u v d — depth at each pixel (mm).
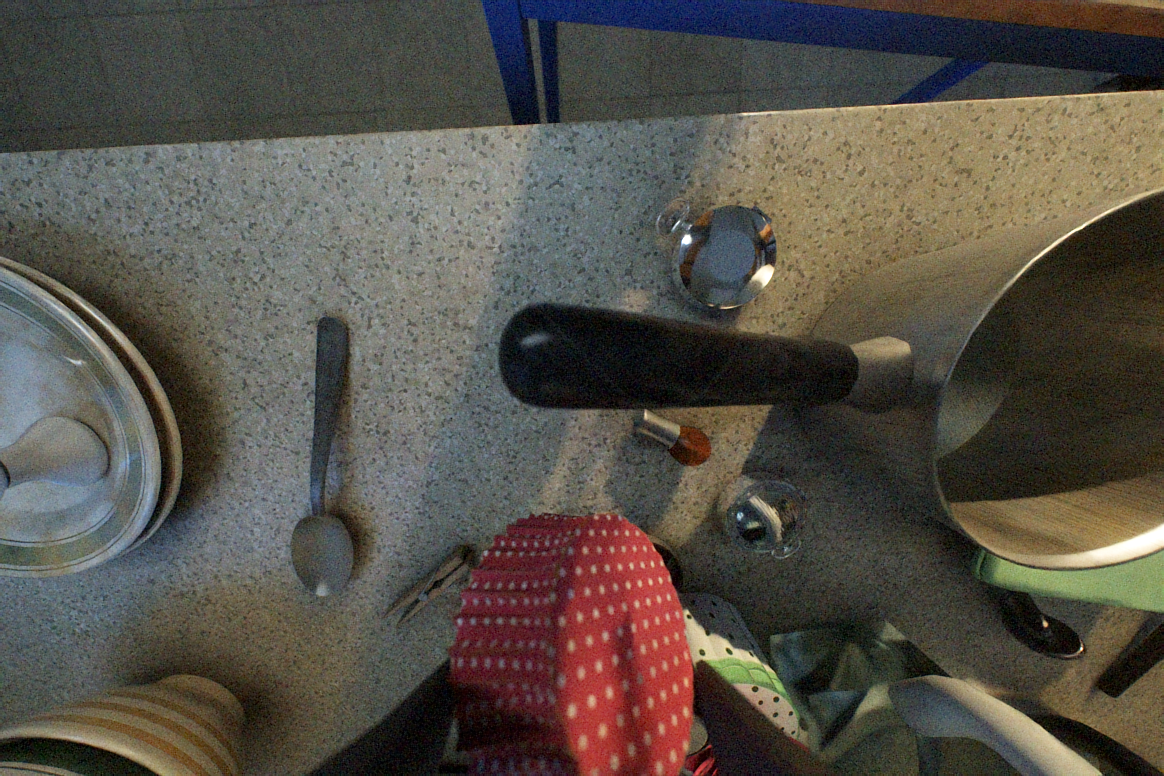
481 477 169
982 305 89
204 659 195
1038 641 174
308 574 174
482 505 173
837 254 146
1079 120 135
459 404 161
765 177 139
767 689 140
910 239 145
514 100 299
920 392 99
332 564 178
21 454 132
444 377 157
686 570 183
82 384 143
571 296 149
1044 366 146
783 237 145
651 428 147
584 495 172
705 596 183
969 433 162
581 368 65
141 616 187
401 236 143
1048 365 145
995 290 88
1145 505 112
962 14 196
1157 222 98
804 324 153
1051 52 217
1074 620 194
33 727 142
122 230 142
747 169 138
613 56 885
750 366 77
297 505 172
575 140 135
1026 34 206
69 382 143
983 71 900
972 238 145
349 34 870
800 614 191
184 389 158
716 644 155
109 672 196
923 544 181
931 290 106
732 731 60
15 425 147
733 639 159
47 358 140
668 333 71
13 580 181
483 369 157
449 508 173
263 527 175
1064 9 189
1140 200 81
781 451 168
